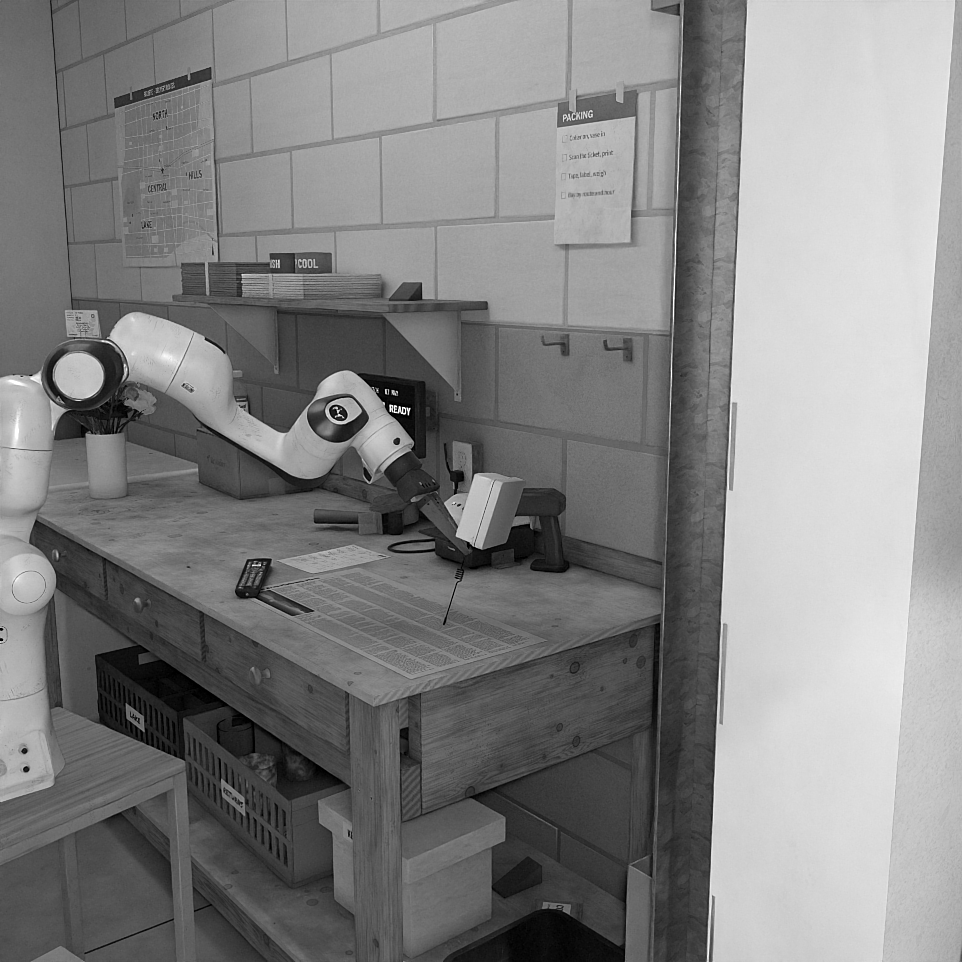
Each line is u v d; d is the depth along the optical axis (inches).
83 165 168.74
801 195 38.35
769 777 42.54
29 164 172.73
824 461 38.91
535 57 88.35
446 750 68.54
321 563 90.99
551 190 88.79
